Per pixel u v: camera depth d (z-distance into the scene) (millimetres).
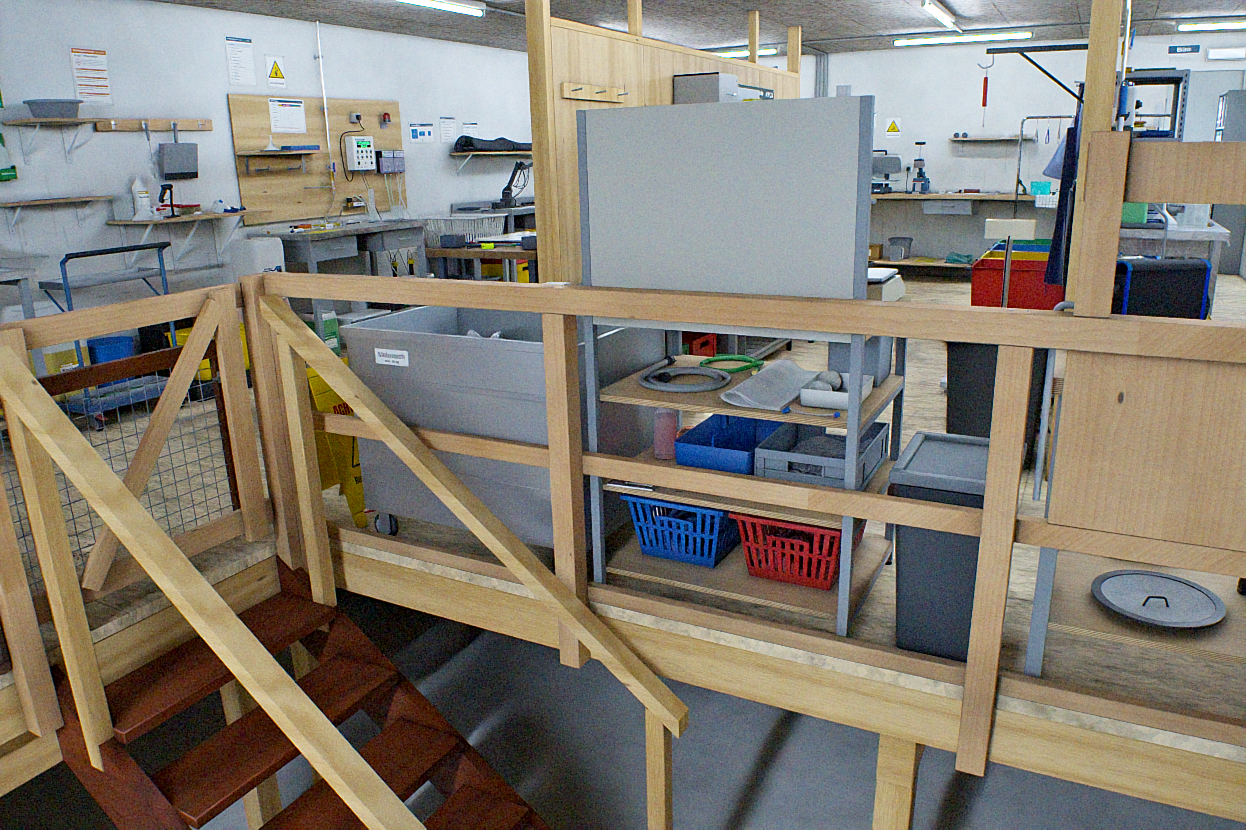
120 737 2403
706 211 2239
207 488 3726
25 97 4607
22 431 2119
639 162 2291
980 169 8895
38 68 4647
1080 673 2228
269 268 5482
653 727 2533
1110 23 3027
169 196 5143
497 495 2817
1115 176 1701
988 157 8829
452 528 3257
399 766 2812
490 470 2804
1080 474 1938
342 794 1851
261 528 3032
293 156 6248
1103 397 1875
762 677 2473
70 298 4370
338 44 6507
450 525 2950
